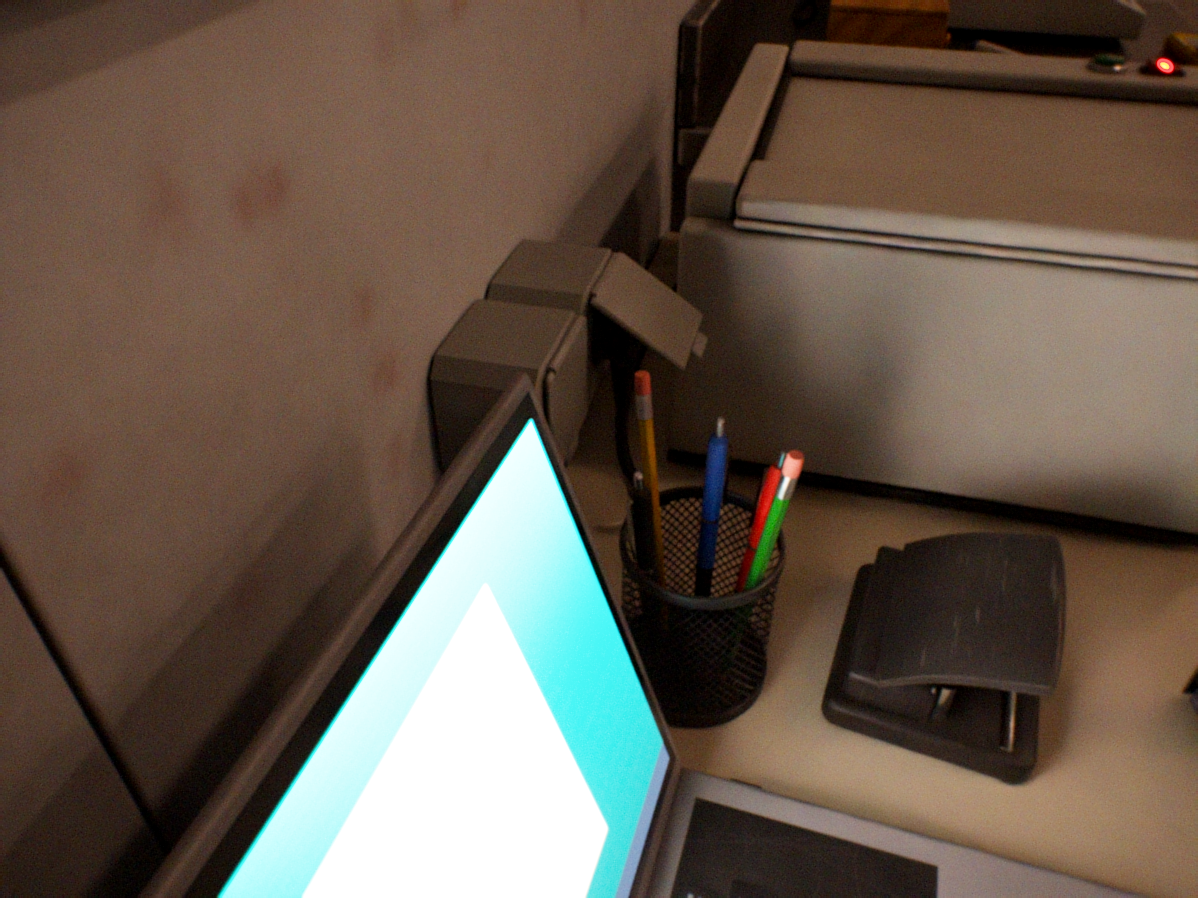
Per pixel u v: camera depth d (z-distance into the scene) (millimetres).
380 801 236
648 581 423
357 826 228
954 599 465
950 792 445
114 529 235
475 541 285
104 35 207
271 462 302
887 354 550
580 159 608
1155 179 574
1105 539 587
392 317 372
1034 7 1150
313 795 215
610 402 709
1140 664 507
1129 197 513
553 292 464
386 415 381
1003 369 536
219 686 293
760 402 594
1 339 194
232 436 279
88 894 248
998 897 388
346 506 359
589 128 617
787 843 407
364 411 361
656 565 445
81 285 212
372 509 382
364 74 321
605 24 616
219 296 262
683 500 617
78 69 202
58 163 201
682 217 1072
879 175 538
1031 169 587
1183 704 486
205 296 256
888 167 590
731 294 552
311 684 218
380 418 376
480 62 419
